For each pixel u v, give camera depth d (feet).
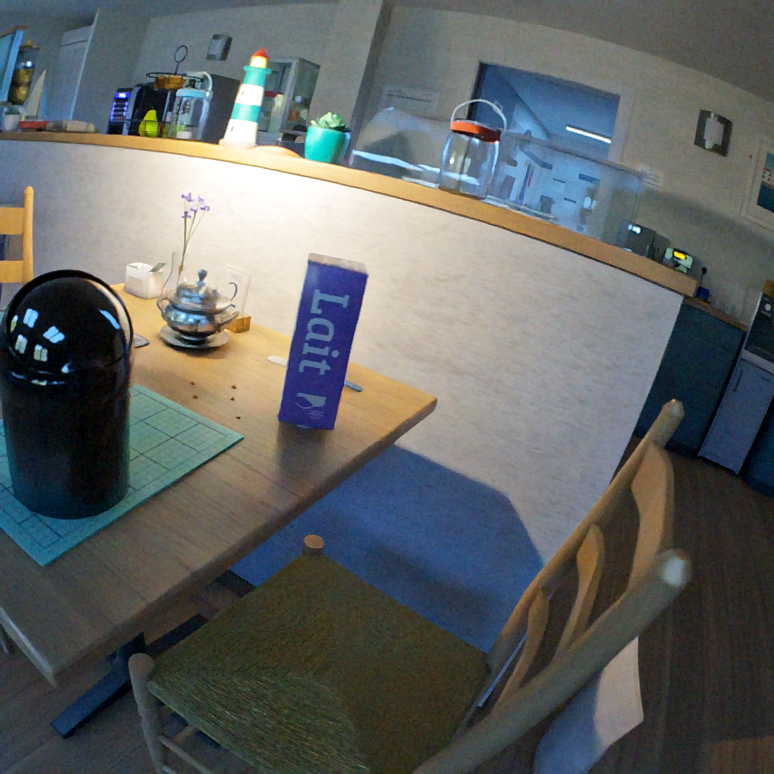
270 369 2.661
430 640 2.491
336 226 3.060
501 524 3.065
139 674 1.828
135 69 15.349
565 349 2.655
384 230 2.935
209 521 1.532
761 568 6.253
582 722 2.812
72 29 13.952
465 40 10.685
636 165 9.881
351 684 2.163
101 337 1.225
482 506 3.092
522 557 3.054
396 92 11.804
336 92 11.939
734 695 3.903
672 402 1.776
